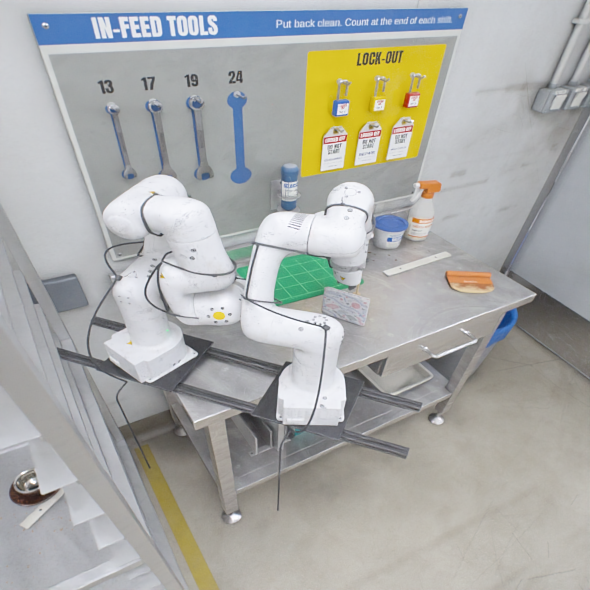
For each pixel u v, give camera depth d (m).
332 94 1.165
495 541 1.592
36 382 0.391
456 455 1.850
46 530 1.222
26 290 0.966
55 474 0.533
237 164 1.177
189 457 1.783
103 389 1.559
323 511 1.644
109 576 0.777
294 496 1.682
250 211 1.304
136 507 0.862
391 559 1.529
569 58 1.509
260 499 1.667
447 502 1.693
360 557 1.529
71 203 1.059
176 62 0.942
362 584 1.466
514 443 1.908
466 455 1.852
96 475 0.537
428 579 1.487
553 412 2.045
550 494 1.738
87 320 1.320
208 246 0.750
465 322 1.266
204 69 0.977
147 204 0.713
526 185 1.922
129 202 0.723
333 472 1.764
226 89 1.029
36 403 0.409
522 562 1.542
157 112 0.978
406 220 1.500
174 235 0.724
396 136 1.353
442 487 1.739
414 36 1.161
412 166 1.491
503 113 1.543
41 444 0.562
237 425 1.596
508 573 1.513
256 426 1.592
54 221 1.070
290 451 1.547
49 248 1.111
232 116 1.080
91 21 0.828
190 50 0.938
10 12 0.779
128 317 0.917
